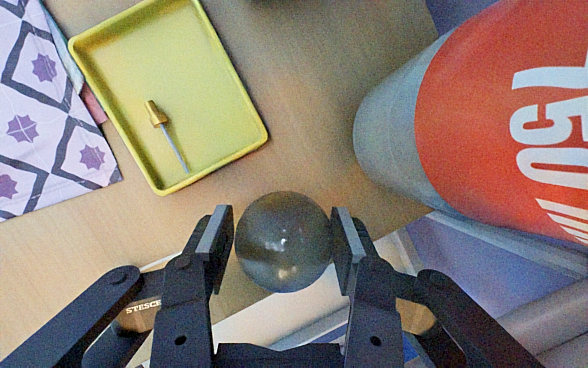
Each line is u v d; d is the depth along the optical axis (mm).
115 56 136
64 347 61
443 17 163
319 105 146
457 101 62
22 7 131
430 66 76
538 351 106
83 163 143
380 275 84
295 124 147
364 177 152
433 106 71
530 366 61
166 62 138
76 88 133
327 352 63
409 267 338
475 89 57
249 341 364
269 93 145
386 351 57
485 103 55
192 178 136
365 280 81
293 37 142
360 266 87
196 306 65
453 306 74
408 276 90
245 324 361
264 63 143
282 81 144
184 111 141
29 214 146
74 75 131
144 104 133
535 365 61
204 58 138
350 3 141
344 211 120
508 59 50
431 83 73
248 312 359
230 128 143
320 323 357
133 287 77
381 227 156
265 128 147
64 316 68
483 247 245
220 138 143
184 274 81
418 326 84
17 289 151
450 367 78
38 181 143
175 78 139
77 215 148
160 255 152
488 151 56
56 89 135
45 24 131
